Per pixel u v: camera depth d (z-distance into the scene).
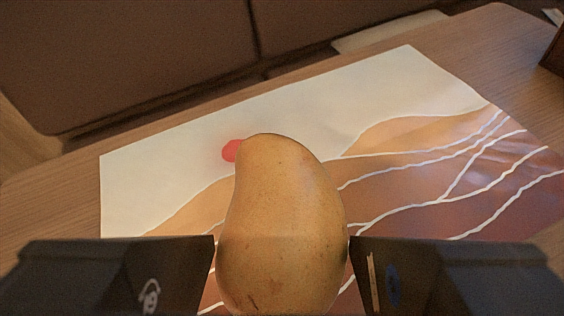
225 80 0.891
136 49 0.673
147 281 0.080
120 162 0.317
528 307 0.057
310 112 0.327
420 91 0.328
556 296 0.059
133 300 0.073
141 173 0.303
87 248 0.069
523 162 0.259
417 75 0.347
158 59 0.706
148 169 0.306
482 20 0.405
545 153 0.261
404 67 0.359
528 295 0.059
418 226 0.234
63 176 0.315
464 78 0.336
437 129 0.292
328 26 0.820
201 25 0.696
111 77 0.691
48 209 0.290
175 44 0.699
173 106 0.829
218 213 0.263
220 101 0.361
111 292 0.063
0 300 0.058
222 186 0.278
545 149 0.264
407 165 0.269
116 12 0.615
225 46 0.750
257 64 0.896
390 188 0.256
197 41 0.715
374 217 0.242
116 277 0.065
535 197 0.237
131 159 0.317
